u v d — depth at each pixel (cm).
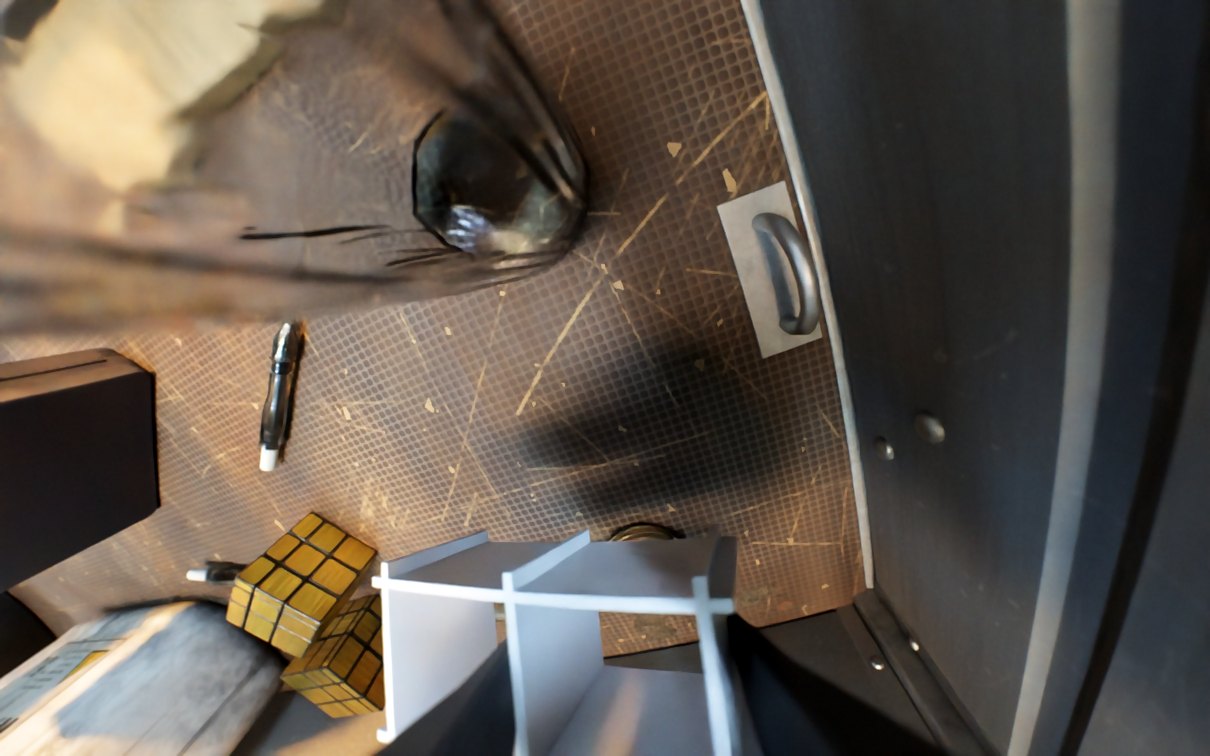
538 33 12.7
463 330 17.3
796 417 17.7
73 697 20.2
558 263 15.9
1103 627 7.3
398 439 19.9
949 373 9.9
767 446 18.4
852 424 17.8
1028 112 5.5
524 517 21.2
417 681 10.5
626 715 9.6
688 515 20.3
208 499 23.4
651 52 12.7
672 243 15.3
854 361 15.5
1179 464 5.0
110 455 19.3
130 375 18.4
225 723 24.6
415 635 10.9
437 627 11.8
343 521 22.8
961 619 12.8
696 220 14.9
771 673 6.8
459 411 18.9
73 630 28.3
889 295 11.5
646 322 16.6
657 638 24.6
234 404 20.0
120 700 20.4
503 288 16.4
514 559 12.0
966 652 13.1
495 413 18.8
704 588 7.2
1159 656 6.0
